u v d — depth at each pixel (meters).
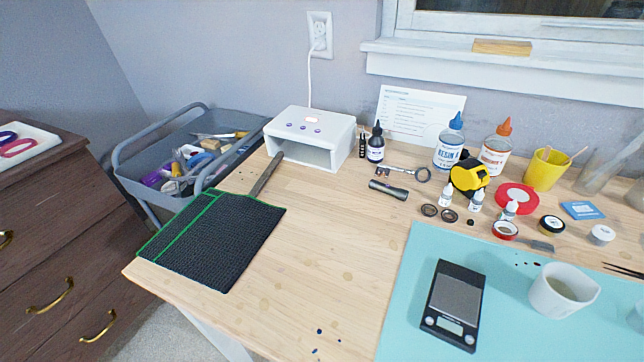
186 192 0.808
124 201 0.896
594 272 0.459
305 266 0.493
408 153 0.731
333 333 0.409
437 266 0.463
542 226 0.517
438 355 0.380
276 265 0.497
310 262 0.499
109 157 1.261
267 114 1.008
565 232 0.524
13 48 0.914
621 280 0.447
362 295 0.450
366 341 0.399
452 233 0.531
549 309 0.396
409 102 0.735
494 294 0.440
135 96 1.296
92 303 0.887
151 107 1.305
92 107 1.154
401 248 0.513
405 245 0.517
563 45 0.578
